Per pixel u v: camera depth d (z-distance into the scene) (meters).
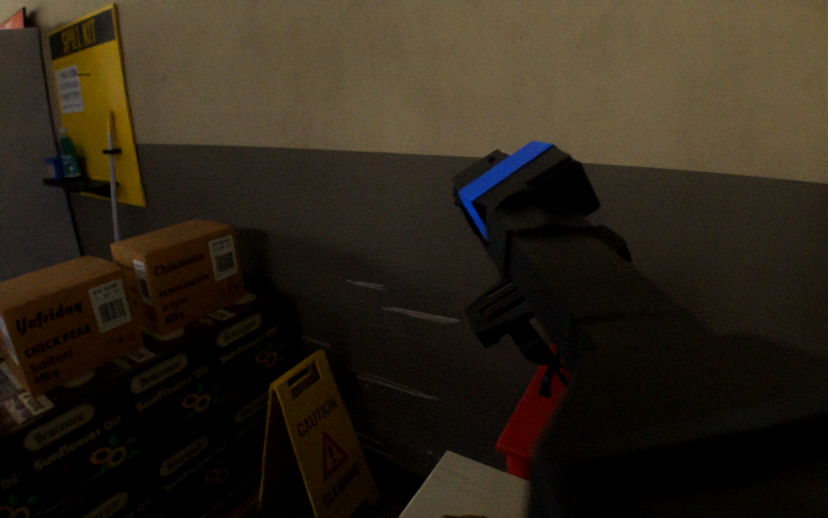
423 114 1.103
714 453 0.091
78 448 0.951
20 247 2.201
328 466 1.359
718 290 0.872
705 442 0.090
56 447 0.905
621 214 0.932
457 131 1.069
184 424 1.212
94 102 1.916
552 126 0.954
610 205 0.938
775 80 0.723
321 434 1.353
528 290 0.190
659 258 0.917
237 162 1.515
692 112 0.810
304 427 1.302
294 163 1.377
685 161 0.841
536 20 0.907
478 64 0.997
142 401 1.093
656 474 0.092
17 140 2.114
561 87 0.921
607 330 0.136
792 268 0.789
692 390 0.100
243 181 1.527
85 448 0.967
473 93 1.022
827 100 0.687
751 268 0.829
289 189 1.421
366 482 1.489
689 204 0.858
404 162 1.171
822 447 0.097
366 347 1.447
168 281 1.222
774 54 0.712
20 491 0.826
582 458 0.088
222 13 1.358
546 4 0.887
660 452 0.089
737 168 0.796
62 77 2.040
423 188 1.164
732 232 0.830
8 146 2.079
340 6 1.134
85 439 0.966
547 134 0.964
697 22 0.761
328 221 1.373
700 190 0.841
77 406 0.946
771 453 0.094
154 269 1.181
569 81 0.909
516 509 0.530
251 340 1.396
